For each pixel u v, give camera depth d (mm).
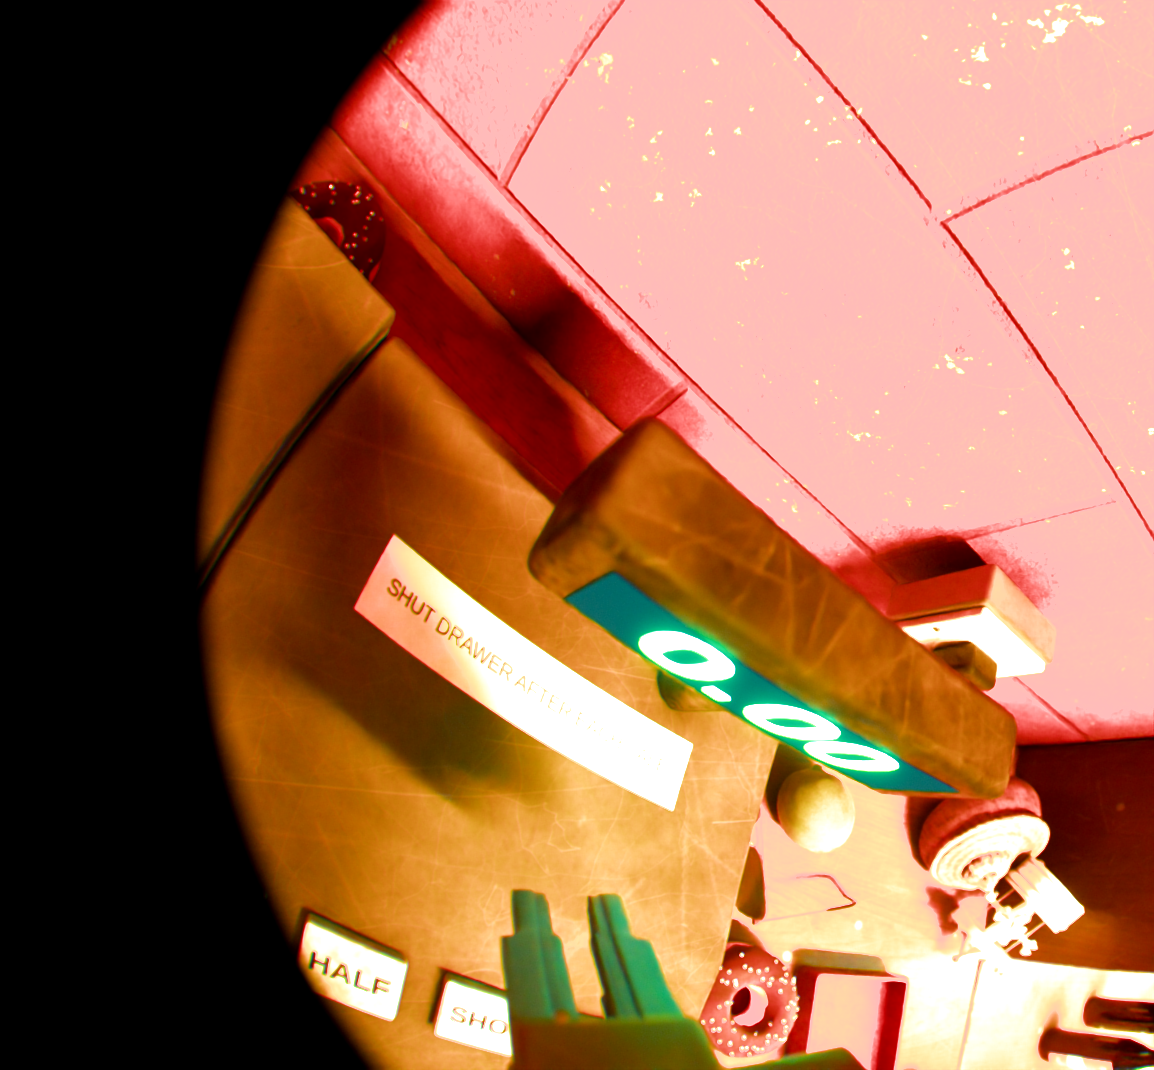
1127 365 302
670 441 118
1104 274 261
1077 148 211
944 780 188
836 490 424
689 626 126
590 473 118
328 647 99
